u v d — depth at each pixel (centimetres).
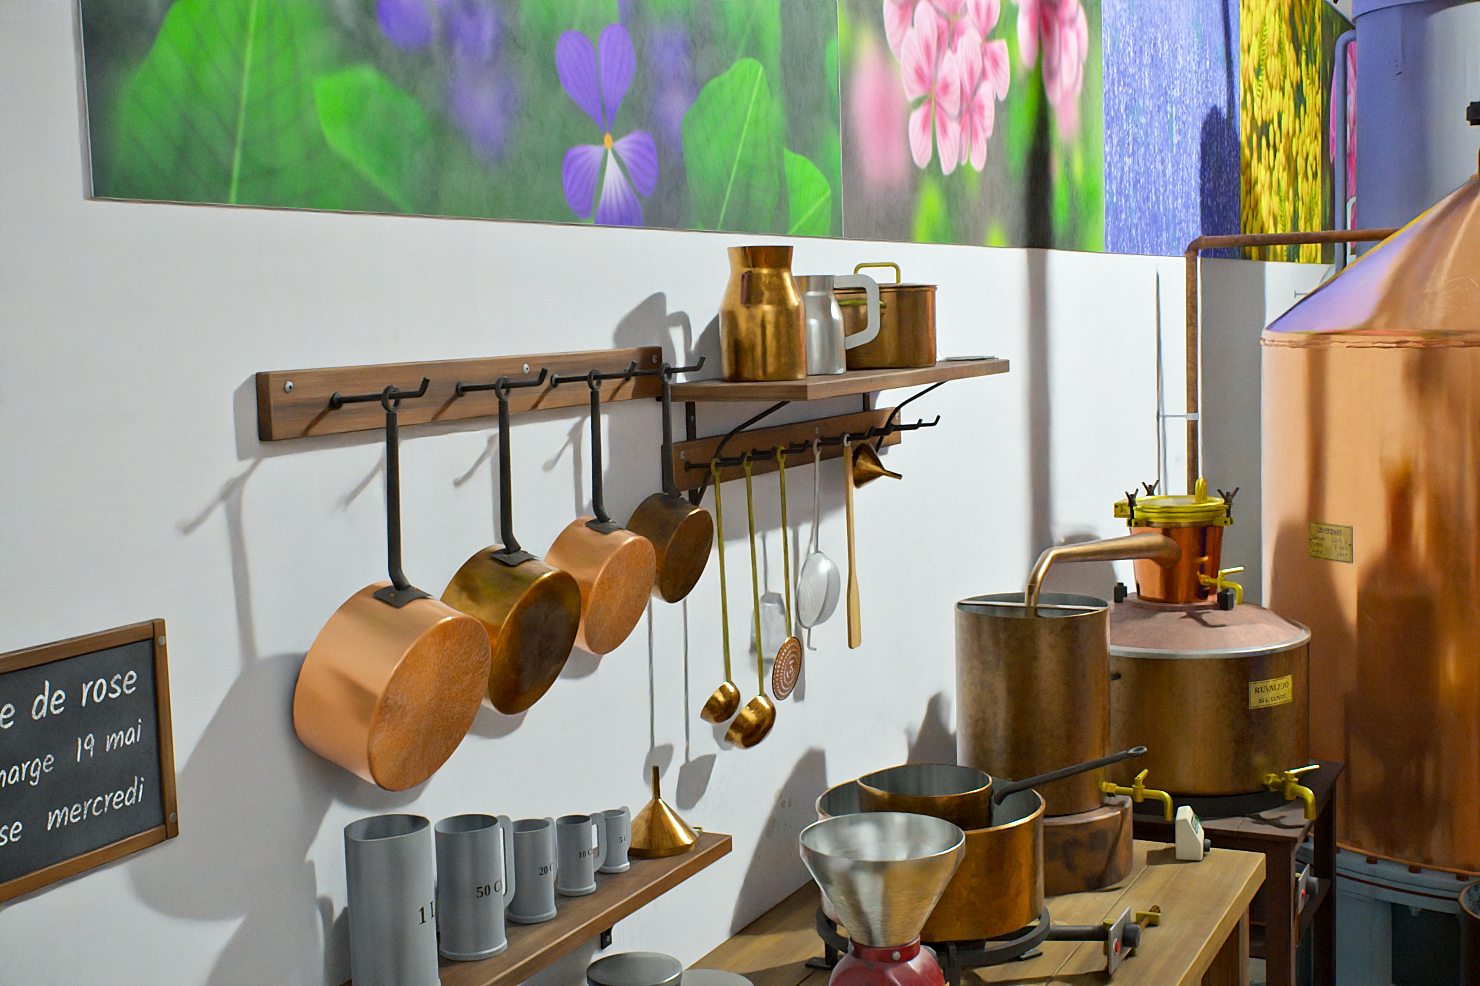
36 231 154.5
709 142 263.9
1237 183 603.4
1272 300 666.0
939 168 349.6
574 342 232.4
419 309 202.9
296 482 184.9
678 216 255.8
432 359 205.3
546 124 224.8
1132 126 479.6
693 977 245.4
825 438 297.0
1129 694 332.8
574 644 221.9
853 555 297.0
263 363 180.2
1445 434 356.4
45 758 155.3
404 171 199.3
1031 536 407.9
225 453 175.5
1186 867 300.7
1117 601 354.3
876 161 321.0
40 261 154.9
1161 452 516.6
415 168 201.1
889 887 189.9
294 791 185.4
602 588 217.5
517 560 203.4
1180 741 330.0
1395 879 365.6
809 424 293.1
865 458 301.3
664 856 233.3
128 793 163.9
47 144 155.4
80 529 159.4
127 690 163.6
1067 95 425.6
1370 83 517.2
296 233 184.2
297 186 183.6
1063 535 430.5
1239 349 613.4
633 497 246.7
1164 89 510.5
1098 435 456.6
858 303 278.1
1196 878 294.8
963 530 366.9
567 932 206.0
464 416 207.3
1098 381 455.7
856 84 312.4
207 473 173.4
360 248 193.4
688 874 231.3
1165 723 330.3
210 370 173.5
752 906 282.2
